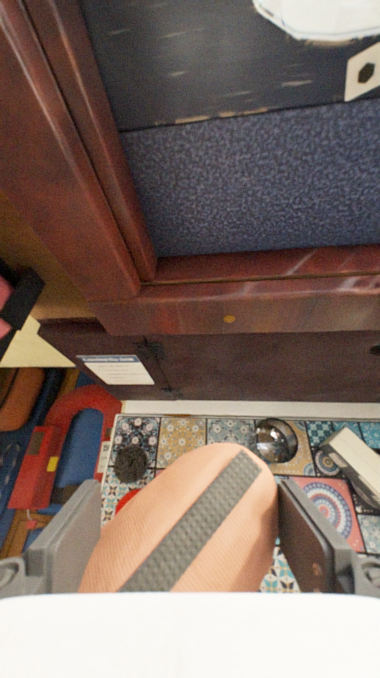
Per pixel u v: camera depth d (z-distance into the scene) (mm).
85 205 140
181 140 153
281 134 148
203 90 133
